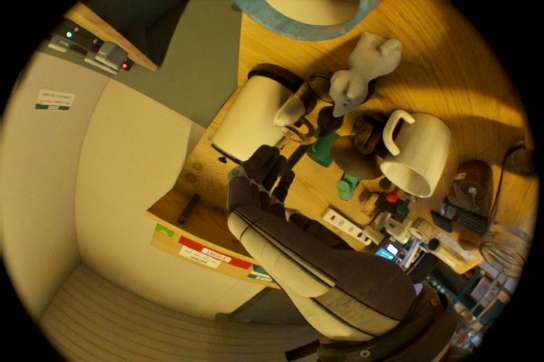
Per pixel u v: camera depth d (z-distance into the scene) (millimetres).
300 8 55
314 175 593
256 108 258
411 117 120
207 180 526
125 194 602
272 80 240
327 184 619
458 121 72
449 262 423
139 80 438
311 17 58
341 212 687
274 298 974
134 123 508
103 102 417
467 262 217
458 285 1266
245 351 897
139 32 256
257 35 158
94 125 441
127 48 206
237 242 466
